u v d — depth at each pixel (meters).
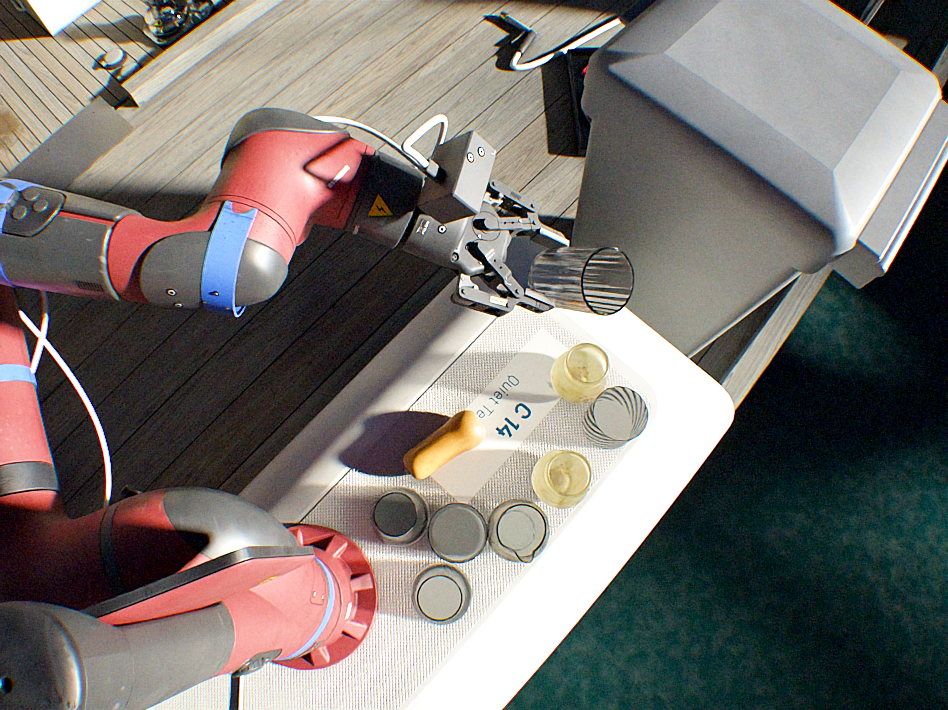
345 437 0.893
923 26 2.056
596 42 1.956
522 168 1.777
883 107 0.778
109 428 1.513
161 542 0.475
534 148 1.802
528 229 0.590
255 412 1.531
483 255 0.557
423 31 1.969
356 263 1.671
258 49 1.949
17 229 0.402
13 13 2.074
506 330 0.942
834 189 0.729
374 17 1.994
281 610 0.550
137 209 1.737
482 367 0.922
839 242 0.726
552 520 0.847
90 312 1.624
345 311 1.624
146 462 1.485
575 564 0.835
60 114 1.874
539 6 2.014
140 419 1.522
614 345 0.938
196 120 1.847
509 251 1.017
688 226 0.947
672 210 0.946
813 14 0.837
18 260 0.411
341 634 0.784
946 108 0.814
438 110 1.850
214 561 0.302
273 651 0.535
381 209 0.511
